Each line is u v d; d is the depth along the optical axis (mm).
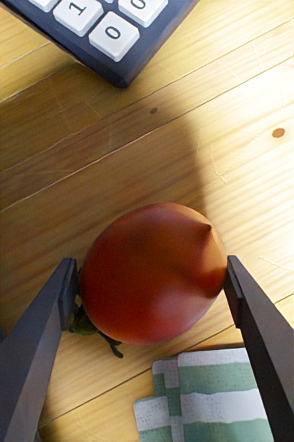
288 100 230
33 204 235
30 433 117
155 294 154
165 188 228
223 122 232
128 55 231
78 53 236
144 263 155
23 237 232
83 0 232
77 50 235
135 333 165
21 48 256
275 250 215
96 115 241
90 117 241
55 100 246
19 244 231
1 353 124
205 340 211
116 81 231
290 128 227
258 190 222
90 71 247
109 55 229
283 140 226
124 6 230
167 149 232
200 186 226
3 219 235
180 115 236
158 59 244
